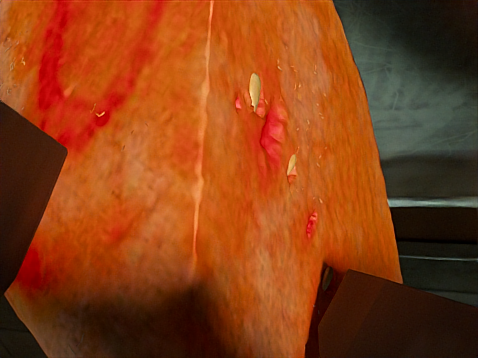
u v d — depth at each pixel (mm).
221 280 109
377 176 176
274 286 124
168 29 118
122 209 113
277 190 128
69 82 130
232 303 112
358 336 113
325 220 145
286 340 126
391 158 239
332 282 146
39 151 91
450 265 1282
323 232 144
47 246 121
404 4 202
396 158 238
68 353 111
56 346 113
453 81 214
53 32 138
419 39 208
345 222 154
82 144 123
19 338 2417
